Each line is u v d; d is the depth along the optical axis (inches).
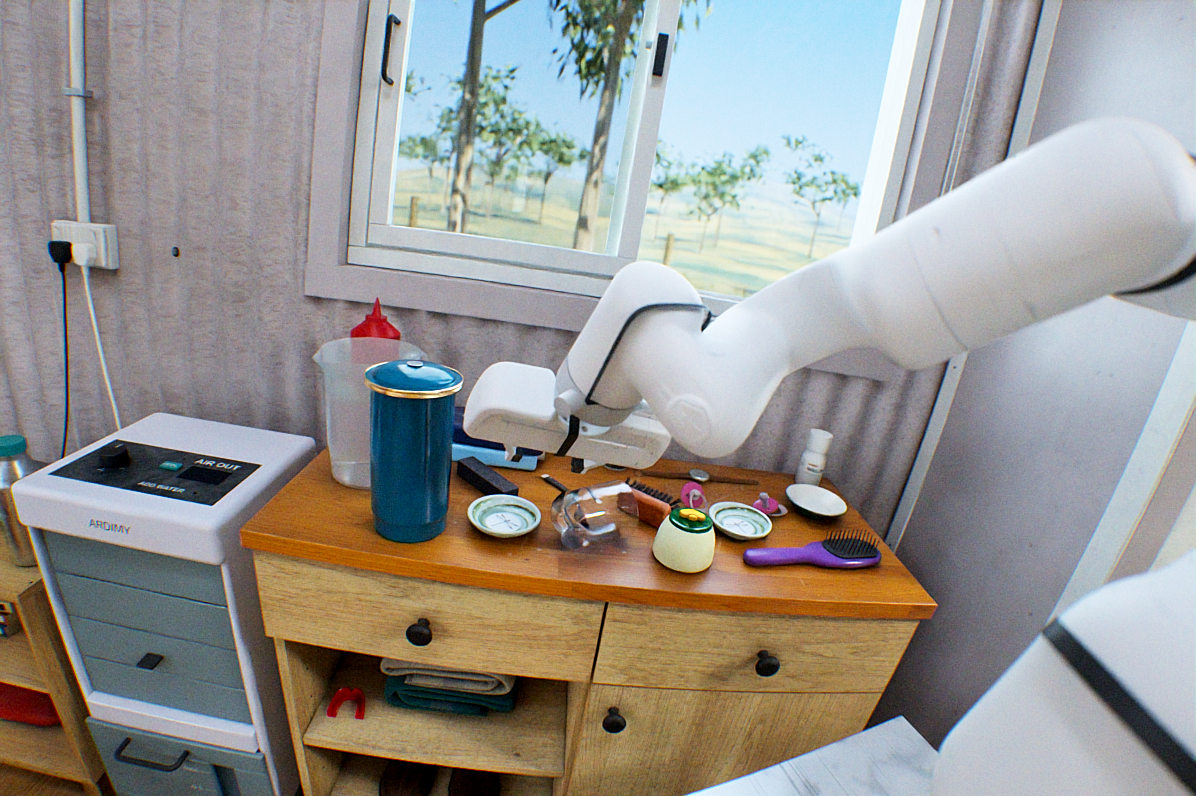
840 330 15.12
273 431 34.27
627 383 16.23
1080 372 26.55
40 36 27.66
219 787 30.64
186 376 36.55
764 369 15.07
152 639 26.92
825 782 19.94
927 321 10.20
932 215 10.06
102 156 31.08
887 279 10.52
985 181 9.31
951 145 33.75
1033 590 27.53
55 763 30.15
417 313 35.59
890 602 25.93
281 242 33.89
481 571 23.86
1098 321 25.65
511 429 19.37
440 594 24.58
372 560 23.46
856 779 20.17
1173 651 6.47
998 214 8.82
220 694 28.44
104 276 33.62
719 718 28.31
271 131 31.10
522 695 35.79
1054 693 7.97
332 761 34.21
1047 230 8.24
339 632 25.18
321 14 28.99
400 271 35.49
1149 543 22.45
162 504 24.15
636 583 24.86
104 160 31.18
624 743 28.62
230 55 29.28
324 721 30.37
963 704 30.88
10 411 36.49
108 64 28.77
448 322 36.43
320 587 24.24
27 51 28.34
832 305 14.64
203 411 36.98
